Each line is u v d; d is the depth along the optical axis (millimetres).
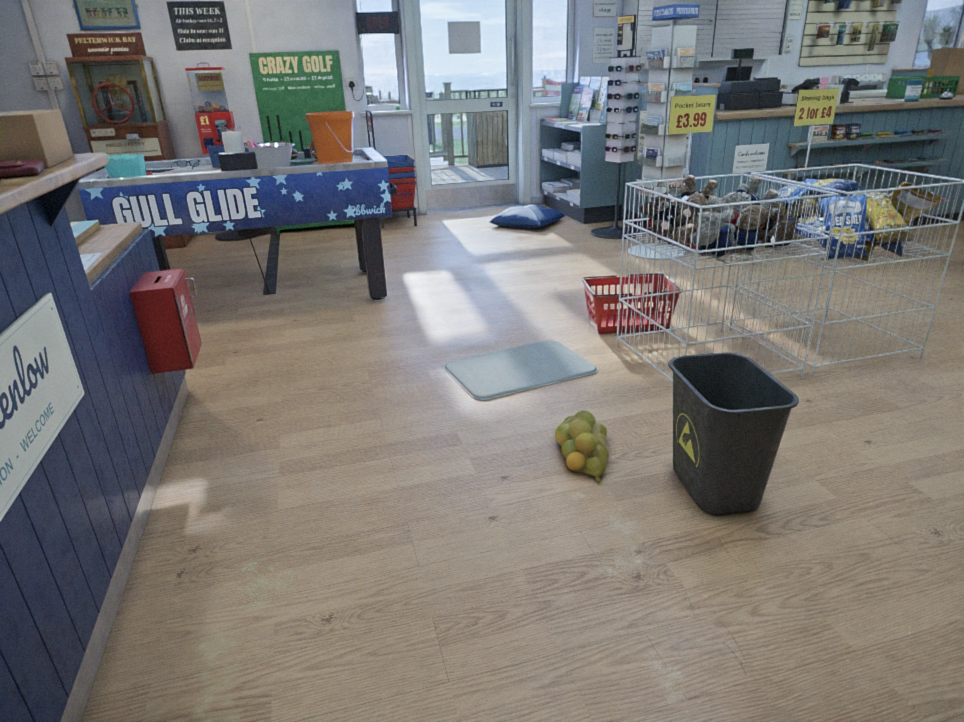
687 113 2684
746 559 1721
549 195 6022
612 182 5379
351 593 1657
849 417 2382
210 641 1530
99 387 1711
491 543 1814
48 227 1533
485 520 1908
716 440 1761
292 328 3431
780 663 1420
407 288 4004
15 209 1375
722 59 6005
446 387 2724
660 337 3144
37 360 1351
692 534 1820
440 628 1542
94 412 1651
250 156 3268
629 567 1708
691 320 3338
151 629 1570
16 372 1254
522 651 1473
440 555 1776
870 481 2018
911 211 2661
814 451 2184
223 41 5102
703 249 2366
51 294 1469
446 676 1419
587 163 5255
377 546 1819
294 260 4714
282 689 1403
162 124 4999
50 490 1347
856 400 2498
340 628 1553
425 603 1617
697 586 1638
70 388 1498
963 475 2030
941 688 1351
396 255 4745
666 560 1728
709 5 5782
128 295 2085
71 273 1633
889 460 2120
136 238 2326
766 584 1636
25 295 1363
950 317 3253
